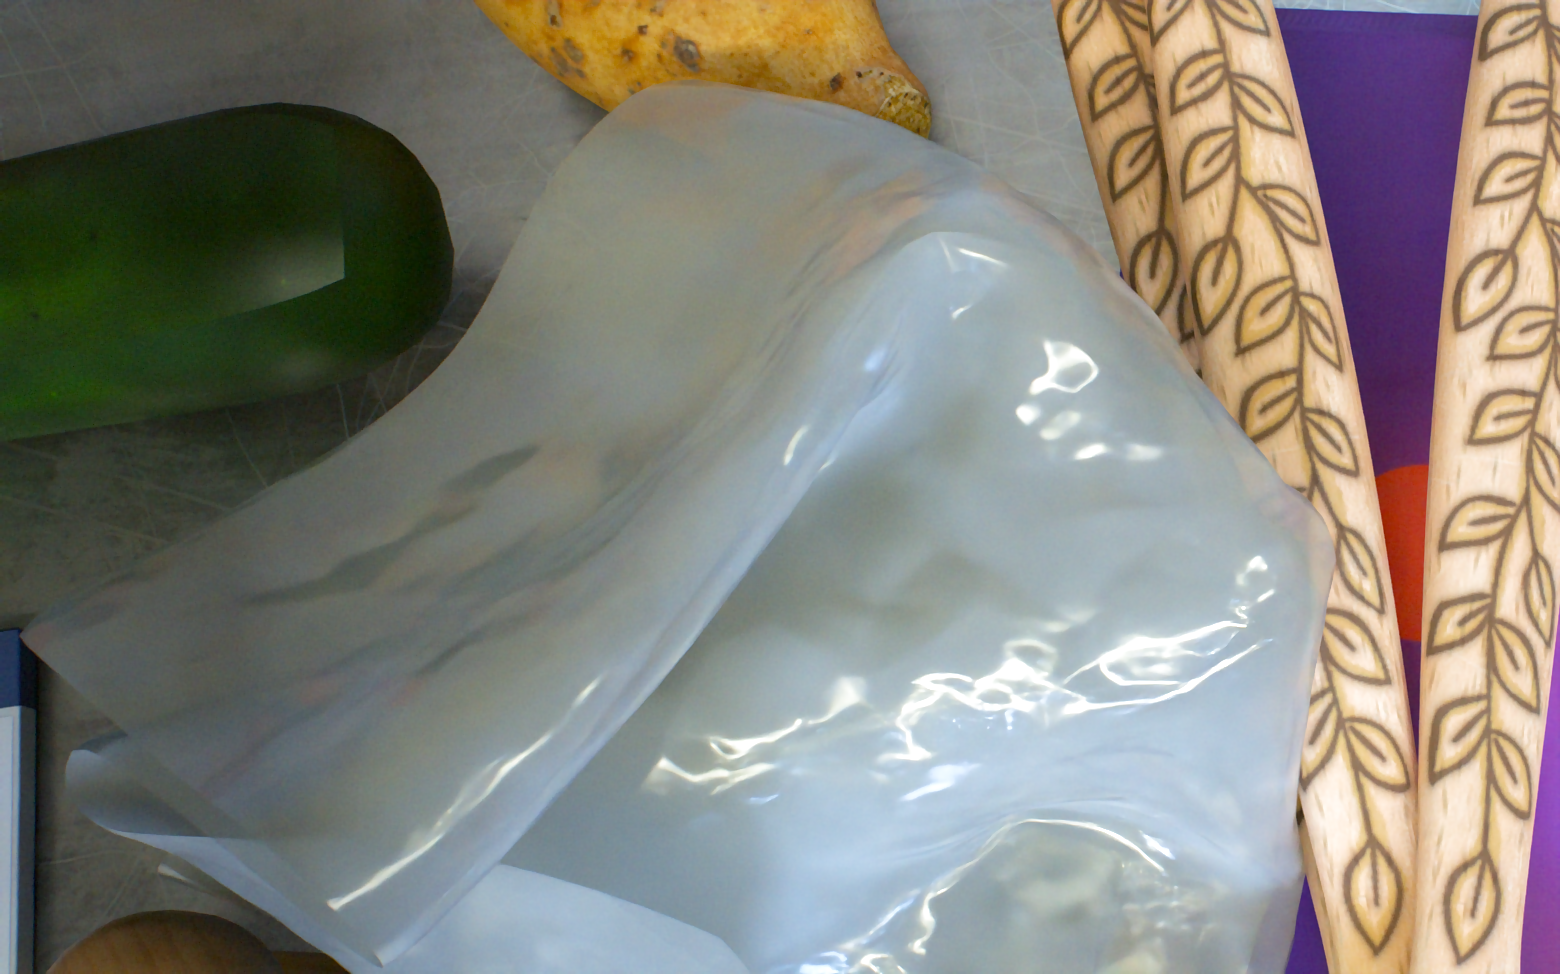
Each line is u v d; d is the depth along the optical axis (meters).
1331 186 0.447
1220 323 0.396
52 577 0.448
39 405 0.426
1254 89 0.403
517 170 0.463
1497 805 0.378
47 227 0.412
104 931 0.357
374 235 0.407
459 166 0.464
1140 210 0.414
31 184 0.417
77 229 0.410
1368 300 0.441
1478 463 0.392
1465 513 0.390
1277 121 0.403
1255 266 0.397
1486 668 0.383
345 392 0.454
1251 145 0.401
